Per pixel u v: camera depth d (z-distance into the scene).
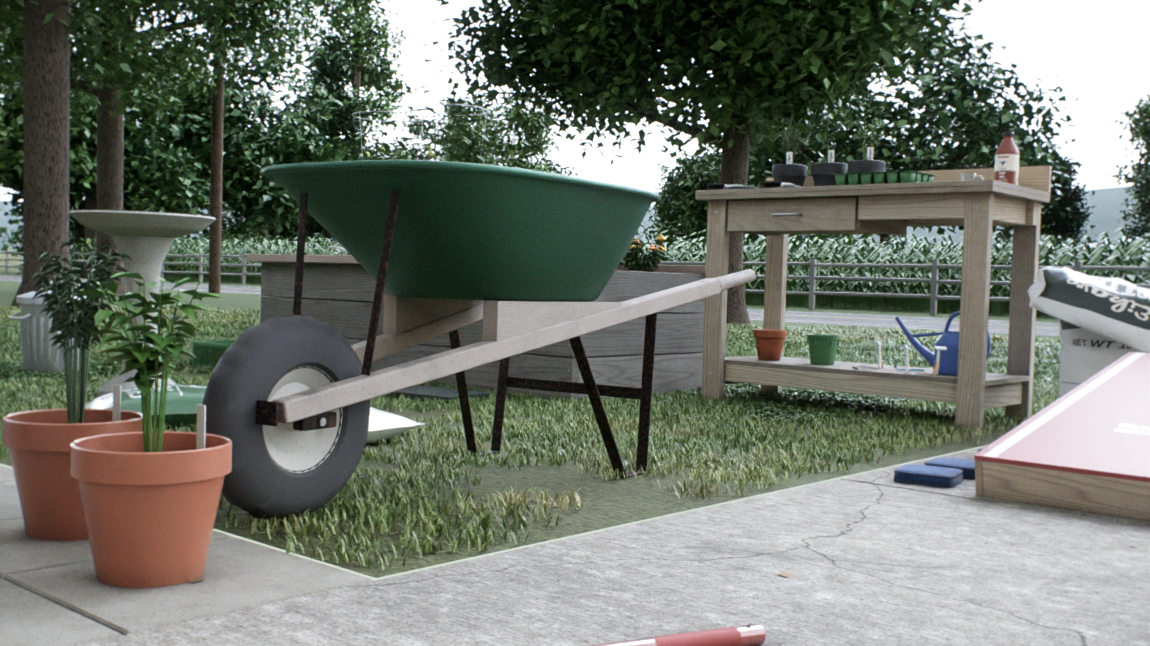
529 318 2.599
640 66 14.740
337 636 1.536
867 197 4.317
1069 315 3.930
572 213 2.528
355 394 2.236
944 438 3.760
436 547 2.061
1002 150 4.329
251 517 2.265
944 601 1.804
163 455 1.703
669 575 1.913
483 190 2.300
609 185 2.562
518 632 1.577
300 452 2.269
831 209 4.418
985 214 4.020
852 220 4.359
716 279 3.152
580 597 1.762
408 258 2.480
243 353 2.121
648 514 2.415
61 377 4.941
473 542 2.095
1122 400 3.101
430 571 1.891
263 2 22.740
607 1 13.771
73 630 1.528
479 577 1.862
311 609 1.656
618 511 2.437
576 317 2.720
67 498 2.006
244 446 2.103
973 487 2.880
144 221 4.008
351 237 2.512
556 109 14.818
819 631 1.625
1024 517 2.509
